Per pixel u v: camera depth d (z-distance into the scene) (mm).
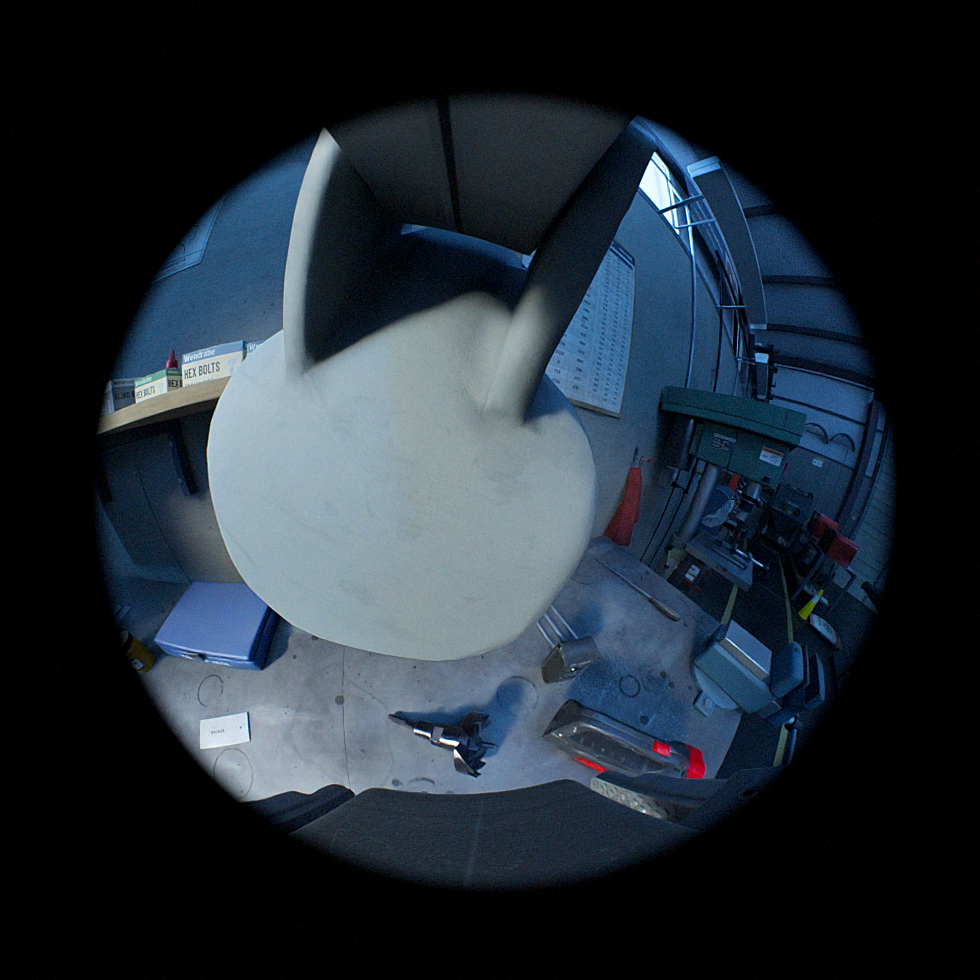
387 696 218
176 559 170
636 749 102
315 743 107
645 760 97
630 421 642
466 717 174
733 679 158
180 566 180
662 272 423
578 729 148
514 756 159
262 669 160
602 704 228
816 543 929
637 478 708
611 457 668
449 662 300
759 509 2858
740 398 371
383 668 261
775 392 2132
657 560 1642
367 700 201
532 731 196
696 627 347
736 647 182
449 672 282
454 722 202
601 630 381
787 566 1614
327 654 247
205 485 203
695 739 117
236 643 146
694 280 476
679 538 680
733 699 139
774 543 2421
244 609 206
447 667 290
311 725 128
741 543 2434
